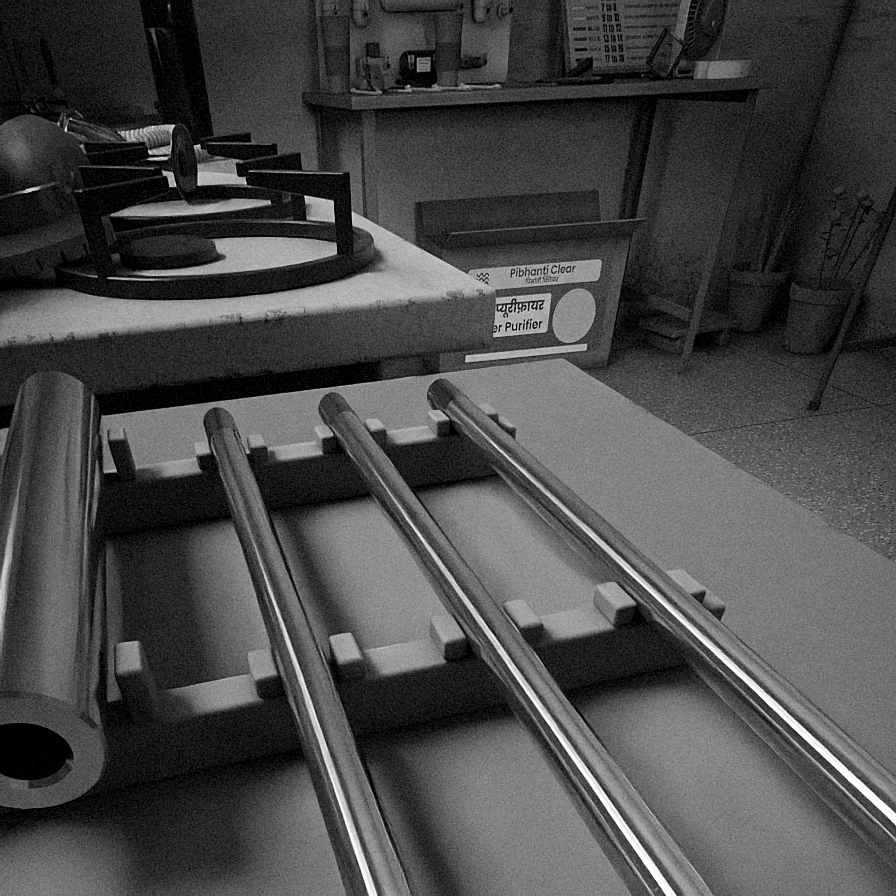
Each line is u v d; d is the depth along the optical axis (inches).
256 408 9.46
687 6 78.28
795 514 6.90
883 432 83.48
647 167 102.40
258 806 4.11
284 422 9.06
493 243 89.15
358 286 12.67
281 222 16.27
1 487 4.56
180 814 4.09
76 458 5.05
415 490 7.07
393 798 4.13
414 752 4.40
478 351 98.39
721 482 7.45
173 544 6.41
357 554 6.18
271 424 9.02
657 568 4.42
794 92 101.08
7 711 3.03
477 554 6.12
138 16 78.12
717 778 4.17
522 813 4.02
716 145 102.96
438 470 7.03
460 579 4.39
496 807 4.06
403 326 12.24
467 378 10.10
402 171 94.52
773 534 6.63
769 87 78.25
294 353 12.05
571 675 4.66
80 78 80.16
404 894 2.76
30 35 76.85
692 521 6.86
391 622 5.42
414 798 4.12
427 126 91.98
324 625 5.42
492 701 4.62
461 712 4.61
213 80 83.31
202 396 13.65
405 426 8.84
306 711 3.56
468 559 6.07
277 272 12.35
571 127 96.48
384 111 87.22
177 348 11.50
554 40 89.61
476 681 4.45
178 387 13.43
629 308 115.45
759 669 3.67
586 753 3.27
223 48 81.70
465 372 10.29
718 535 6.64
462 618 4.24
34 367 11.13
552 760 3.40
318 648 3.98
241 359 11.88
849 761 3.20
